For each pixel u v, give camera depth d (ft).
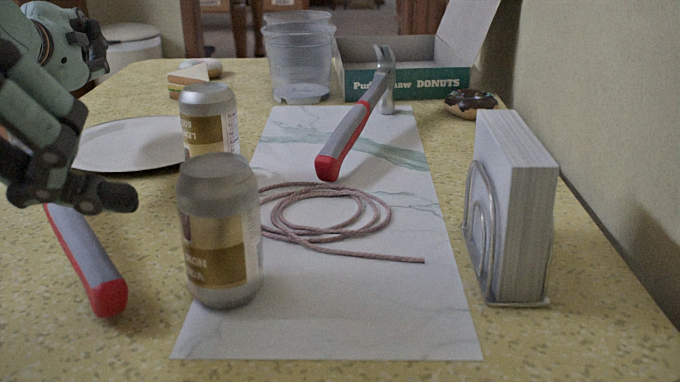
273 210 2.246
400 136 3.006
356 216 2.203
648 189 1.928
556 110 2.807
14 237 2.125
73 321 1.685
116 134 3.043
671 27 1.785
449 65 3.996
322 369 1.497
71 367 1.514
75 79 2.545
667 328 1.624
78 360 1.538
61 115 1.449
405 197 2.373
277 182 2.518
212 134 2.323
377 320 1.667
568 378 1.457
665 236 1.823
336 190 2.430
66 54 2.470
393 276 1.865
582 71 2.485
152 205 2.342
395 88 3.527
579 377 1.460
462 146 2.877
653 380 1.448
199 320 1.677
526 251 1.649
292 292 1.794
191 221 1.595
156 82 4.021
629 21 2.059
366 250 2.009
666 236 1.817
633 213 2.032
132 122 3.156
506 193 1.602
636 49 2.008
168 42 9.509
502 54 3.834
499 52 3.913
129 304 1.754
